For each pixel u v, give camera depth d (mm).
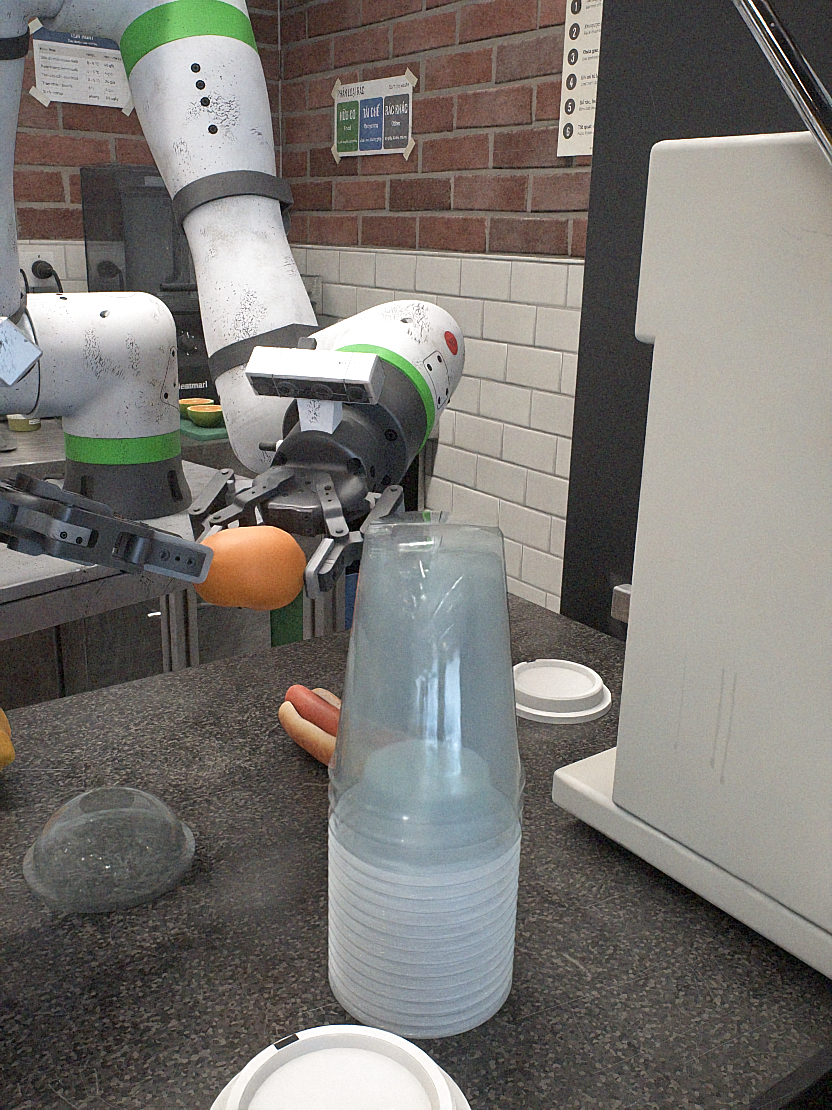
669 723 565
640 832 597
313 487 697
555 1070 469
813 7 738
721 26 800
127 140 2312
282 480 692
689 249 504
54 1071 461
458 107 1983
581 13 1700
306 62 2383
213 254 906
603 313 946
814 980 530
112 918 563
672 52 840
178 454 1238
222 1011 499
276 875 604
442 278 2105
